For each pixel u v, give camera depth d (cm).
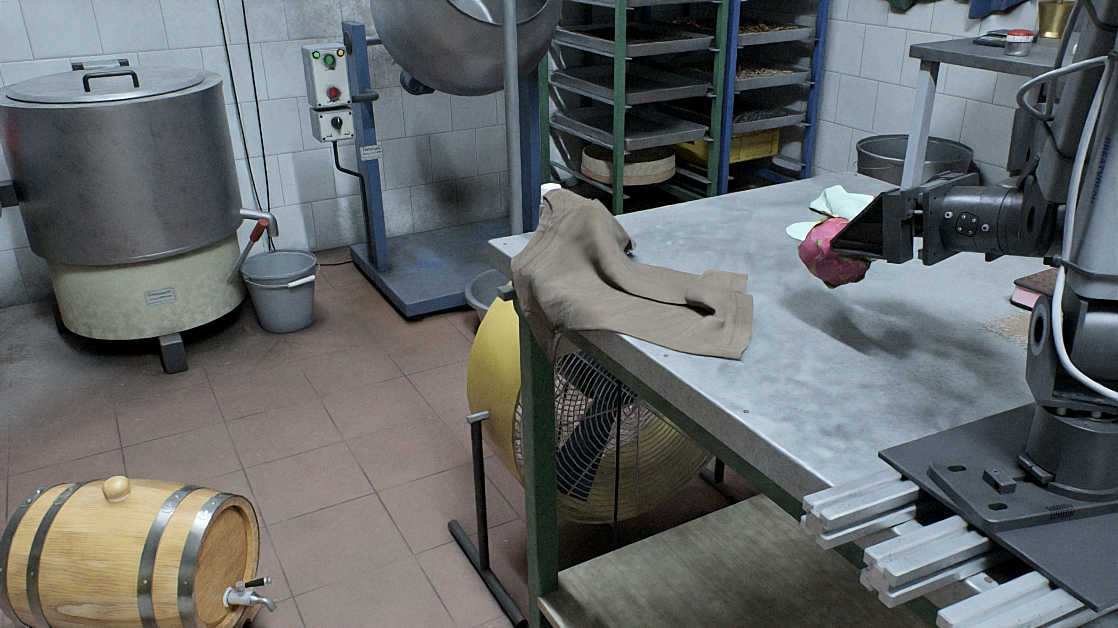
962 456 68.9
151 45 294.9
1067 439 61.3
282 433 228.2
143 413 238.0
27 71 280.8
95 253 241.7
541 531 141.9
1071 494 62.1
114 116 228.9
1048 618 55.1
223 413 237.5
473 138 363.9
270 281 271.1
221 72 308.4
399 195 357.3
